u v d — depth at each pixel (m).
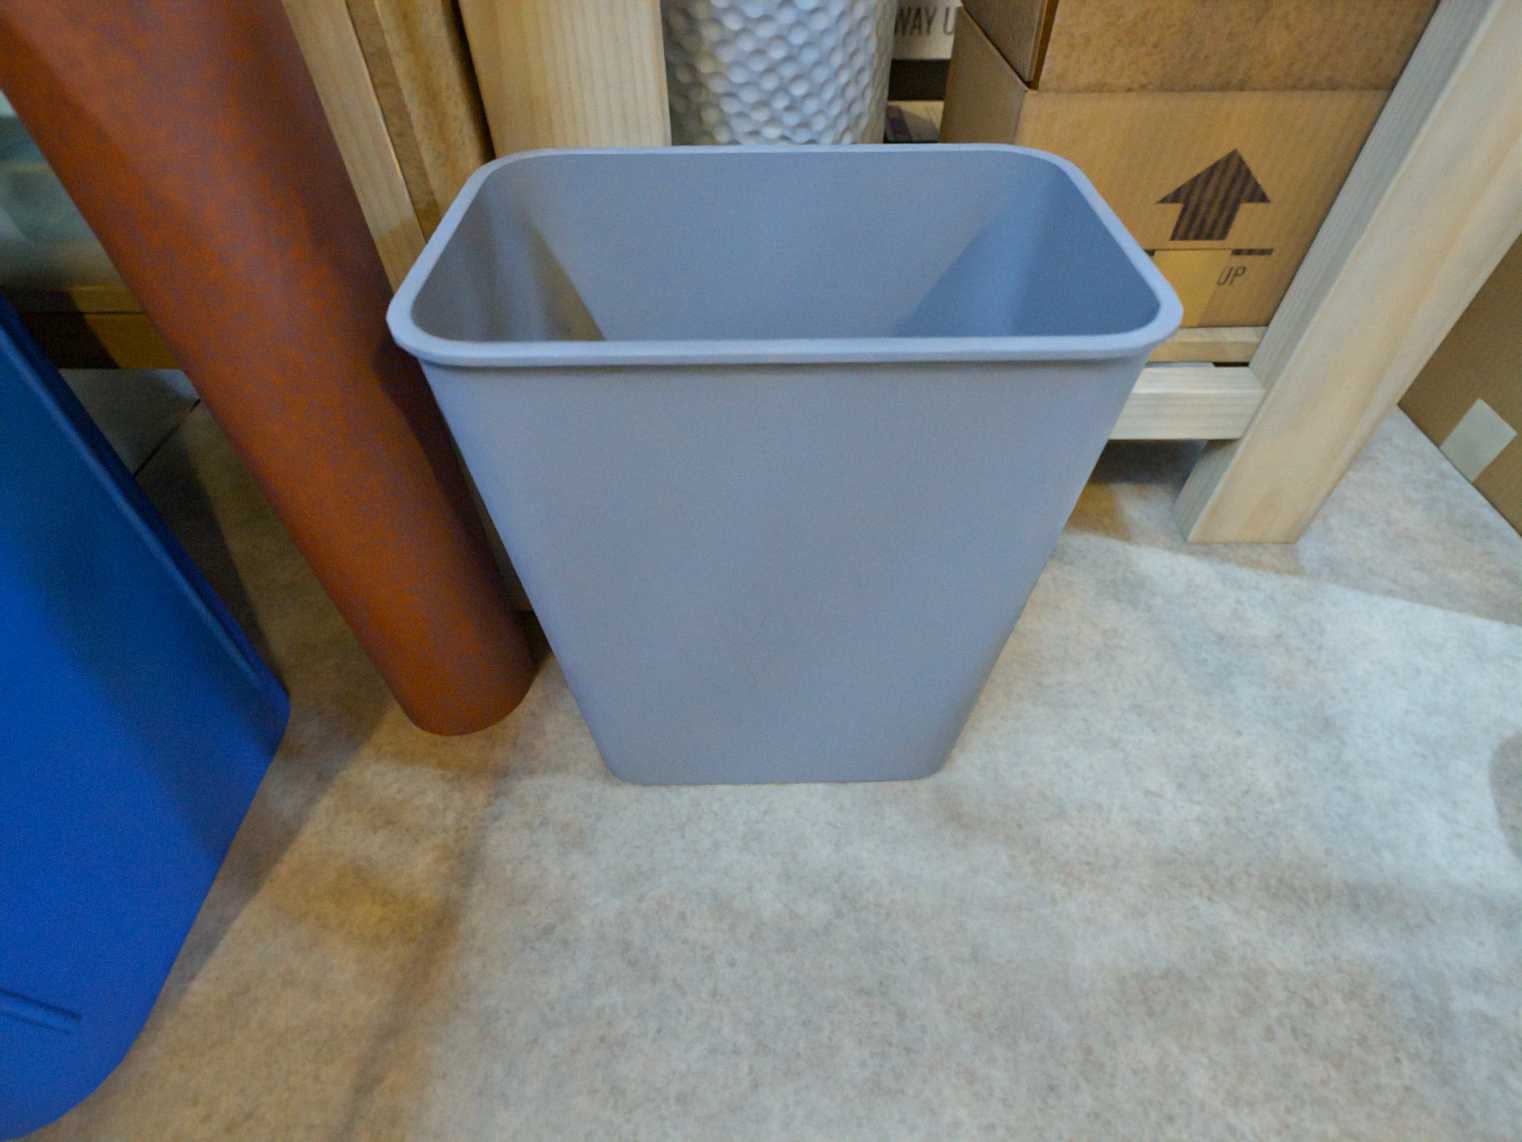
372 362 0.319
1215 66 0.412
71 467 0.332
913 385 0.243
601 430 0.254
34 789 0.318
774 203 0.354
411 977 0.398
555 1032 0.381
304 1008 0.389
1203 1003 0.389
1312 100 0.425
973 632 0.347
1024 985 0.395
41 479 0.318
